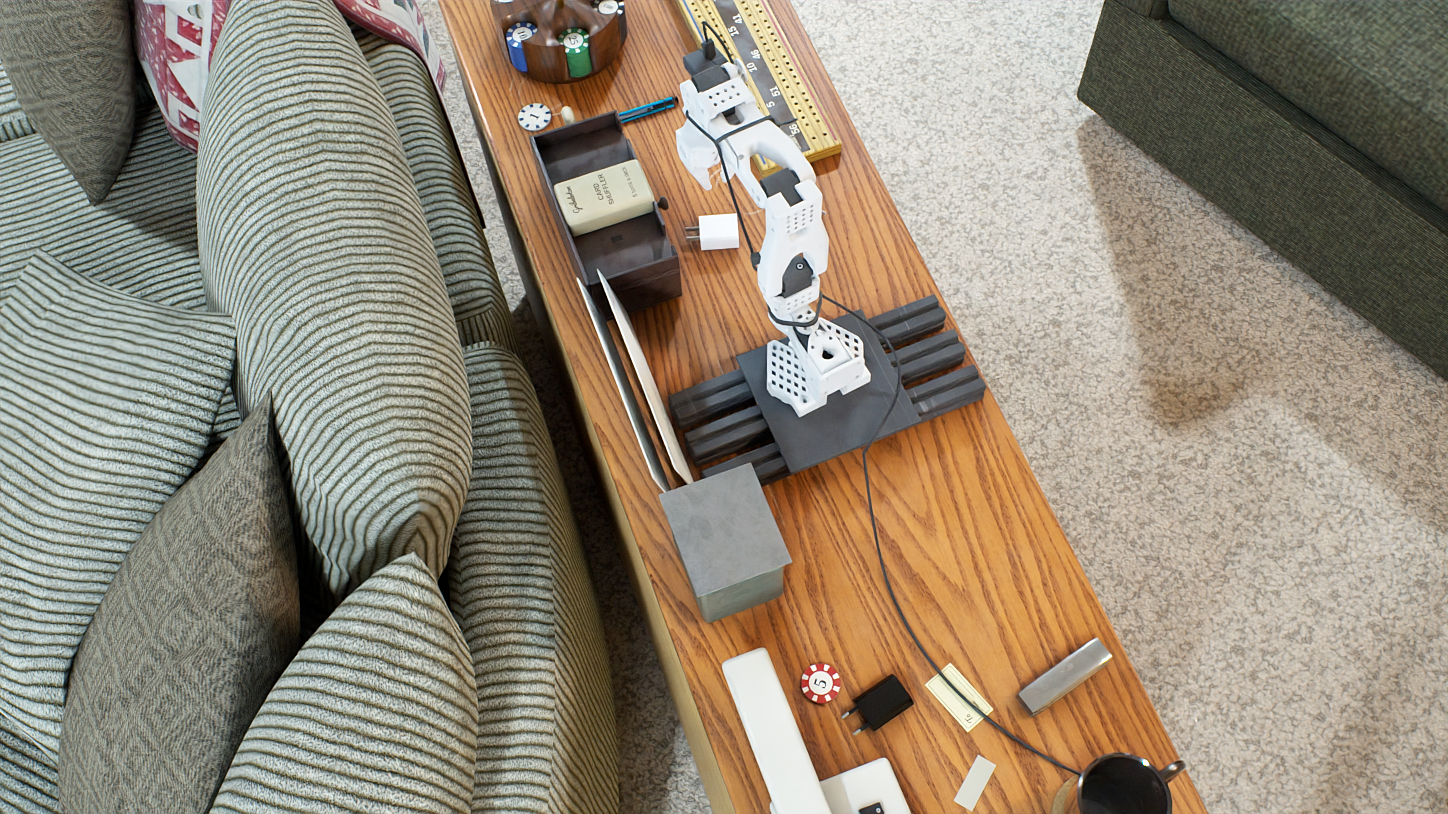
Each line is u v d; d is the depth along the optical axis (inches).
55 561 59.42
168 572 55.40
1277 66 84.00
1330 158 85.24
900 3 107.35
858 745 54.19
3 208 77.88
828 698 54.88
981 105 102.89
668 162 66.54
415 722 48.23
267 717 48.80
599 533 88.76
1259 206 92.75
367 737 47.23
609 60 68.43
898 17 106.74
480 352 64.18
